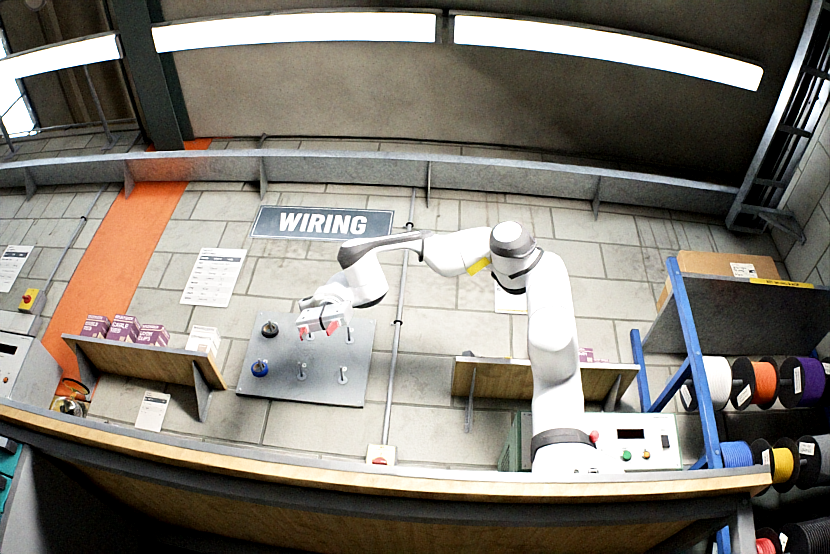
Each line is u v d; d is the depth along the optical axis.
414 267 2.144
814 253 1.930
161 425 1.692
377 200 2.385
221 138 2.818
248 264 2.149
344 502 0.872
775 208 2.123
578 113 2.444
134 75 2.232
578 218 2.334
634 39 1.976
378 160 2.307
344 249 1.431
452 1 2.062
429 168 2.285
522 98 2.416
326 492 0.882
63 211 2.382
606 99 2.361
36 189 2.507
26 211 2.397
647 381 1.763
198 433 1.682
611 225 2.312
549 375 1.153
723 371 1.455
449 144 2.651
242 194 2.418
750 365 1.472
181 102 2.508
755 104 2.222
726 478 0.838
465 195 2.412
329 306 1.382
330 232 2.254
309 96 2.490
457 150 2.621
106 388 1.768
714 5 1.873
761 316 1.663
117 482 1.103
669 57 2.000
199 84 2.438
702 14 1.922
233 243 2.222
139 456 0.895
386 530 1.087
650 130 2.460
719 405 1.466
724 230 2.321
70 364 1.823
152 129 2.494
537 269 1.310
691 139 2.460
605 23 2.054
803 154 1.863
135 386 1.781
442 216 2.325
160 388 1.782
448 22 2.016
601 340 1.933
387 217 2.310
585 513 0.855
